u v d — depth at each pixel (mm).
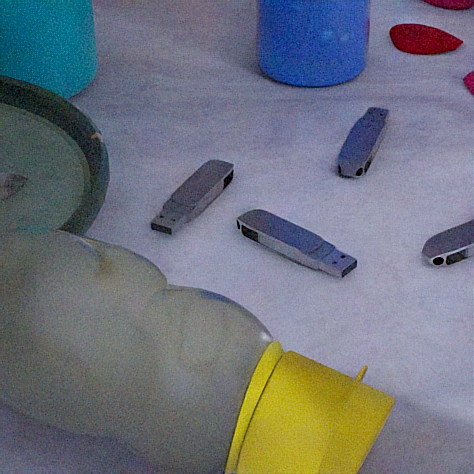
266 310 583
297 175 674
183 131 713
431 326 571
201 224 639
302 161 685
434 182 667
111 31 816
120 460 507
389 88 749
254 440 459
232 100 741
